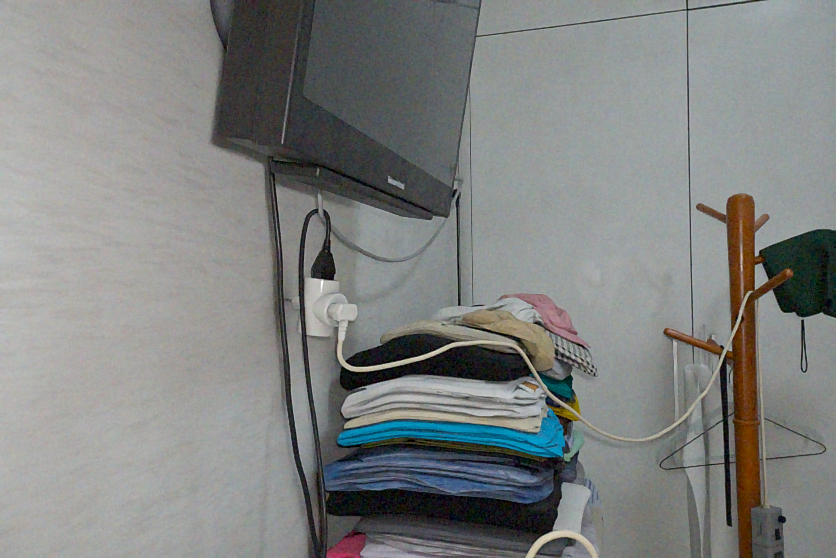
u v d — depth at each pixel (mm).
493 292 1942
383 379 1034
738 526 1490
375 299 1274
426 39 835
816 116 1727
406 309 1461
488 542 901
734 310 1488
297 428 955
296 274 961
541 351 1131
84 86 586
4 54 512
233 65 558
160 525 670
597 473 1856
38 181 538
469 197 1966
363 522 959
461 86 1024
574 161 1886
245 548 819
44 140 544
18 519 516
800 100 1737
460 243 1971
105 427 601
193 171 732
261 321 864
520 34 1933
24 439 521
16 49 522
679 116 1814
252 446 838
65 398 559
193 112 734
